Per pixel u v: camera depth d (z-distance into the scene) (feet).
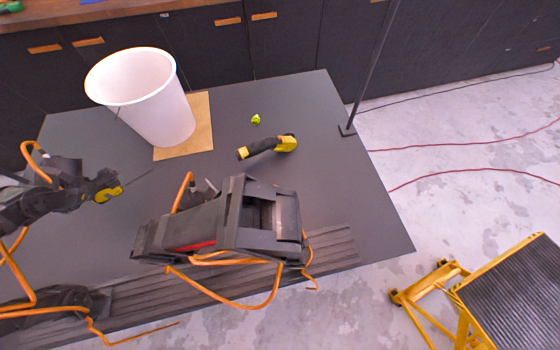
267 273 2.008
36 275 2.142
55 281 2.115
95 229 2.354
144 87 2.782
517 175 5.288
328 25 4.259
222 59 4.307
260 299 4.101
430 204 4.960
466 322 2.506
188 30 3.719
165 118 2.427
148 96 2.080
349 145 2.845
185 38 3.814
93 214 2.435
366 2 4.066
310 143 2.868
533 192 5.072
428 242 4.562
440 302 4.046
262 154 2.793
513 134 5.880
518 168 5.380
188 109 2.738
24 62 3.518
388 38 4.856
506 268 2.415
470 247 4.505
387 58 5.336
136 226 2.364
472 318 2.210
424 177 5.290
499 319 2.193
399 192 5.109
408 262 4.381
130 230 2.344
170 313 1.979
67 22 3.186
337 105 3.189
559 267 2.416
